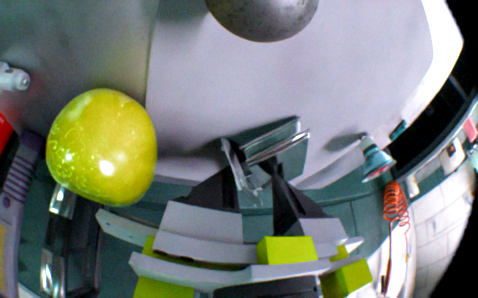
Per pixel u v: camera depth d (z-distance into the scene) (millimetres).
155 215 220
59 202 98
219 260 56
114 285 136
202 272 51
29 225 131
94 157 61
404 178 395
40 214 153
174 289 56
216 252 60
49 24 51
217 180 115
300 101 101
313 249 52
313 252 50
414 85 56
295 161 127
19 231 84
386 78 66
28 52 60
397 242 229
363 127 119
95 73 88
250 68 84
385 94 79
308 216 86
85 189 62
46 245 70
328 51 67
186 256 57
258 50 74
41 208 159
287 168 133
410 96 71
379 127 122
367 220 285
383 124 117
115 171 67
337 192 326
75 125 60
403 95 71
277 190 125
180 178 230
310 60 74
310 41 65
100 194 66
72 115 62
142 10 60
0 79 52
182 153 162
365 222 279
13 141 189
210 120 121
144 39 74
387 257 190
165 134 136
